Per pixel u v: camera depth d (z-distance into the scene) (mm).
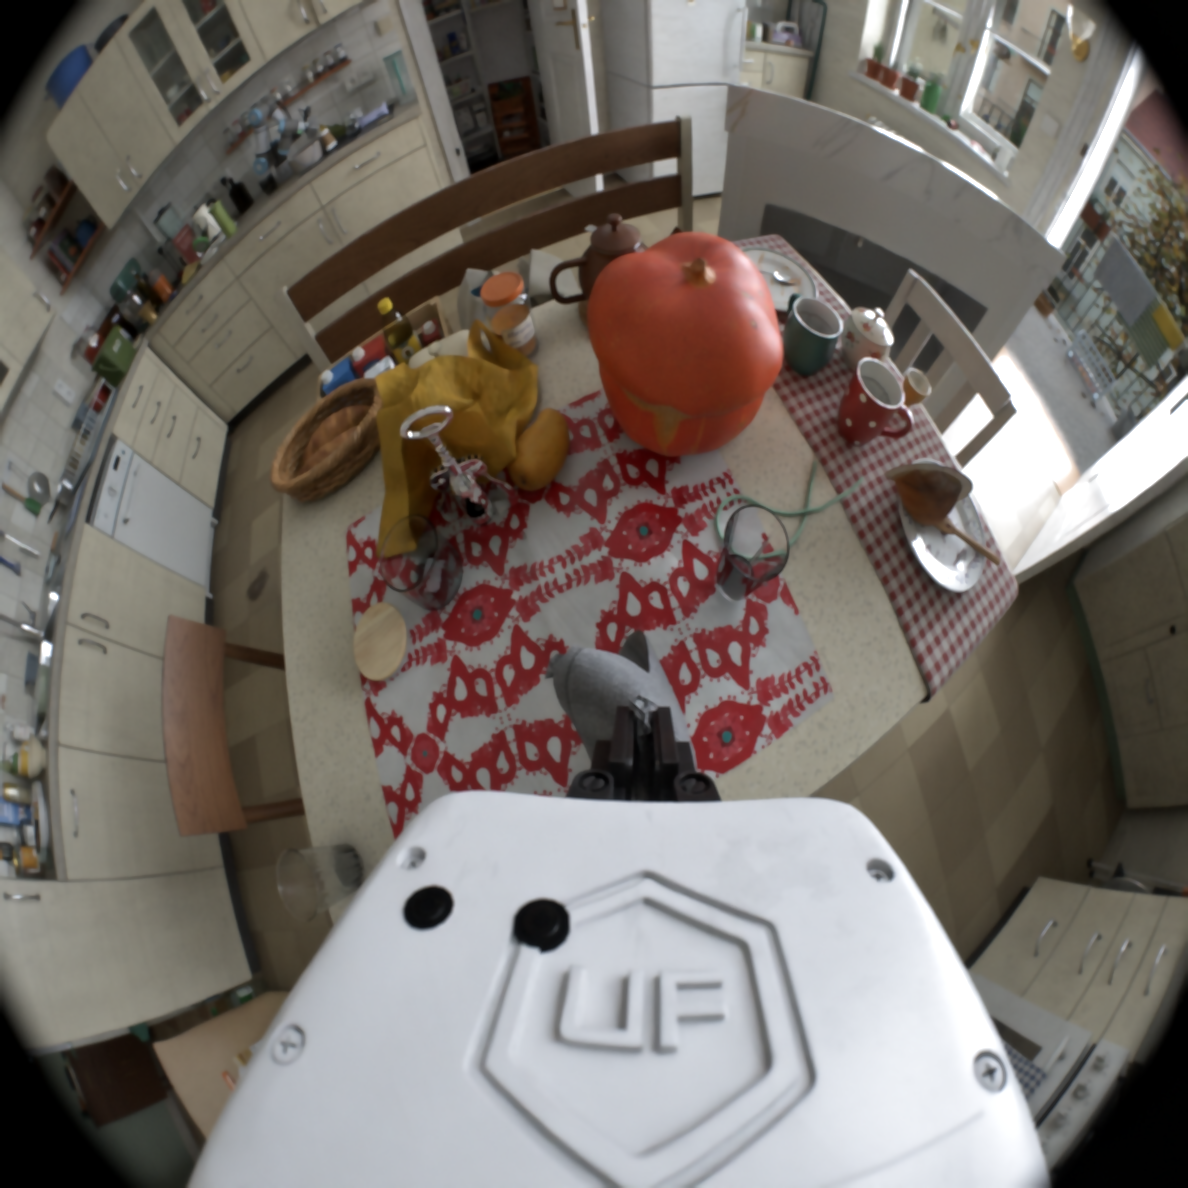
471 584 495
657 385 373
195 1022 709
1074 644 899
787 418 523
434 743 436
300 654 494
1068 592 963
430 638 477
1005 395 428
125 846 542
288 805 588
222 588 1492
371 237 747
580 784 103
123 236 787
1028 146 541
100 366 787
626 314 357
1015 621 1010
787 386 539
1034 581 1035
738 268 365
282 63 803
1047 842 690
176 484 1277
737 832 59
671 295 351
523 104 2044
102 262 757
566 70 1307
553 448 482
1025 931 491
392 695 458
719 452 515
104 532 786
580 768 412
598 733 171
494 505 519
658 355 361
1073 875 575
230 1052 435
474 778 418
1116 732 632
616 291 362
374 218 1450
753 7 1243
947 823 859
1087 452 1153
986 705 949
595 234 515
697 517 487
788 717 401
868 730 381
